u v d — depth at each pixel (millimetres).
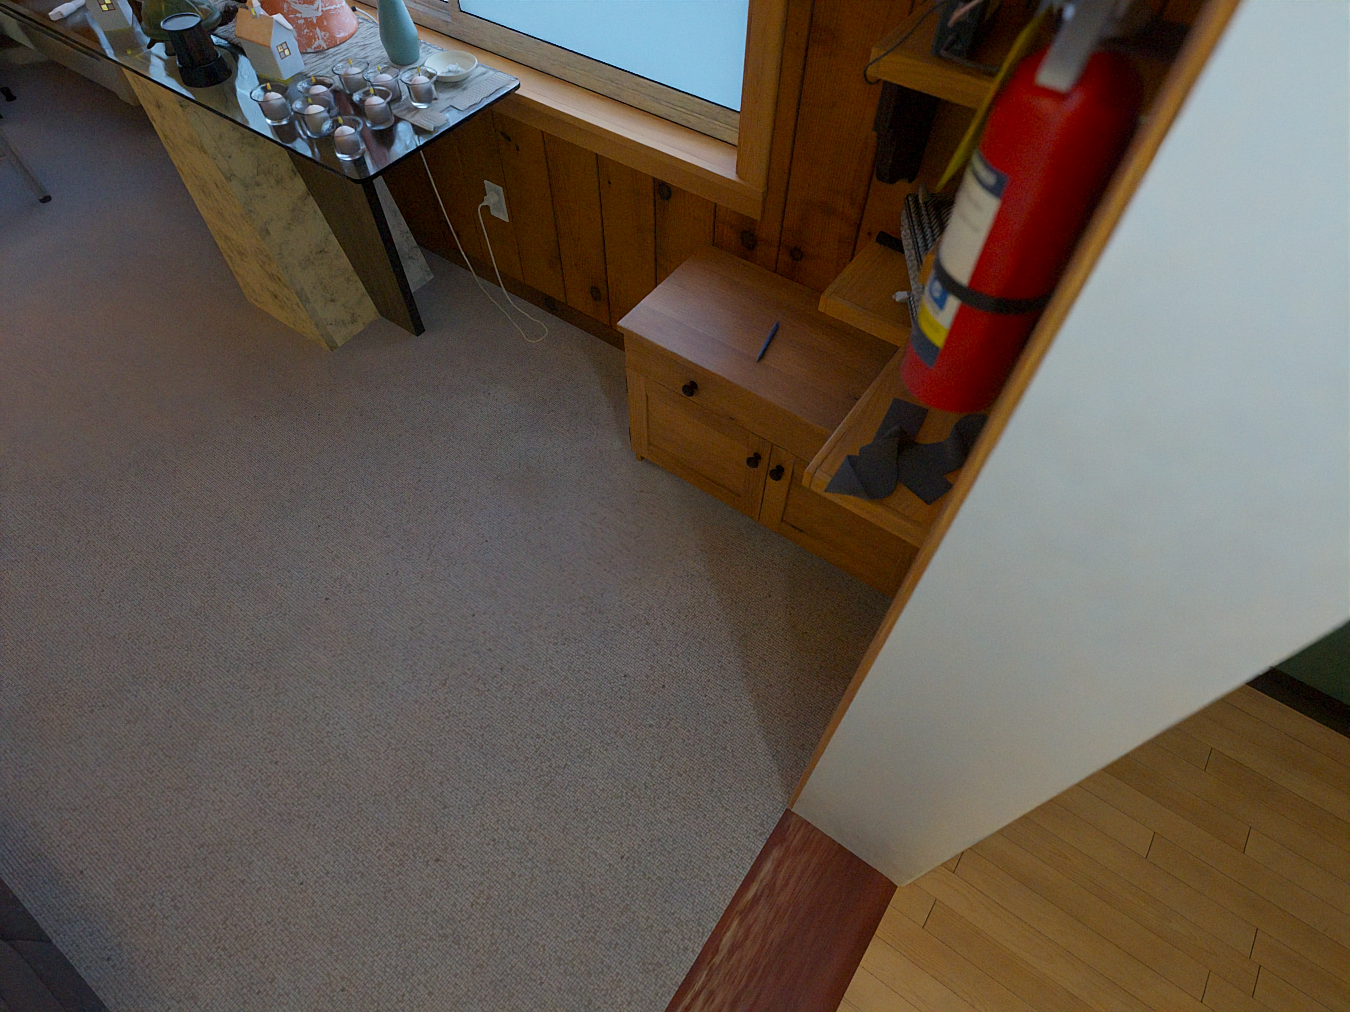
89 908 1507
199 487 2089
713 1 1552
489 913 1501
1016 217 596
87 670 1789
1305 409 443
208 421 2224
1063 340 503
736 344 1661
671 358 1686
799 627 1847
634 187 1893
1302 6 330
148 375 2329
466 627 1850
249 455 2152
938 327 713
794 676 1777
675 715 1725
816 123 1485
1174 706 682
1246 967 1446
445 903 1511
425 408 2251
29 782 1645
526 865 1549
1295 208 380
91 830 1589
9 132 3104
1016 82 553
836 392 1580
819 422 1534
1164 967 1447
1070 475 576
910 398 1302
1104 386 509
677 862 1552
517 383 2307
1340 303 397
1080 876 1536
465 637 1835
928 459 1224
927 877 1536
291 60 1814
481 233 2428
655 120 1803
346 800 1622
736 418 1695
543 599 1892
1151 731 732
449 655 1809
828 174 1545
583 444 2172
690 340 1668
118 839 1579
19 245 2689
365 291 2409
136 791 1634
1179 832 1582
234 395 2282
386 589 1909
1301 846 1567
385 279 2278
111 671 1788
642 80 1783
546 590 1906
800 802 1528
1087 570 632
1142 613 628
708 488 1974
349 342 2409
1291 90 351
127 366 2351
